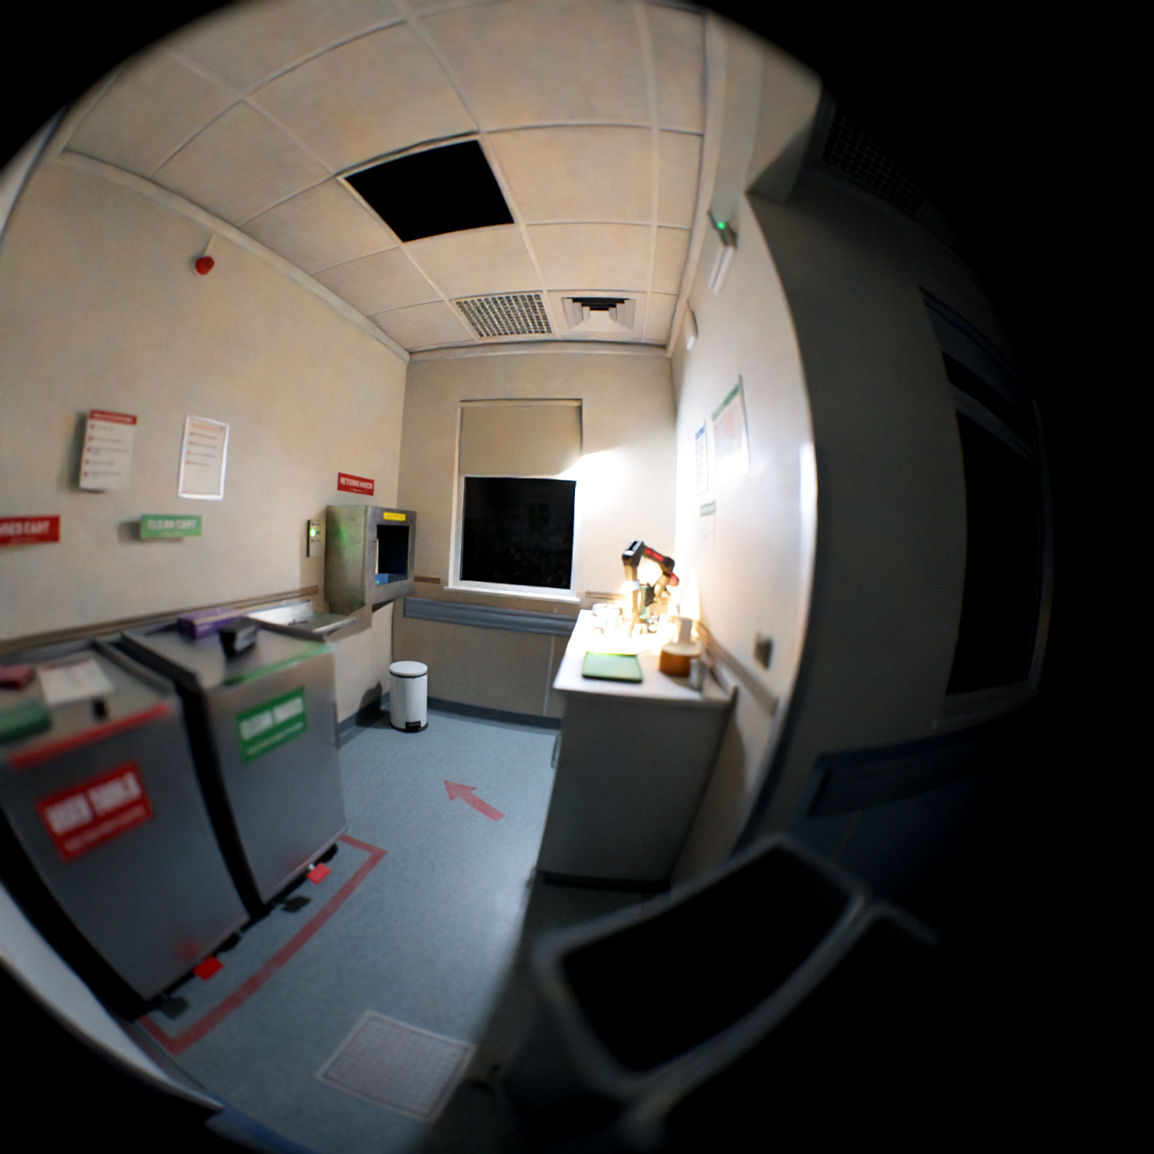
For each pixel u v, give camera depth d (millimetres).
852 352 521
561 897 1208
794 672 663
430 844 1552
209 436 1408
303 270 1655
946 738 413
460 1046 530
